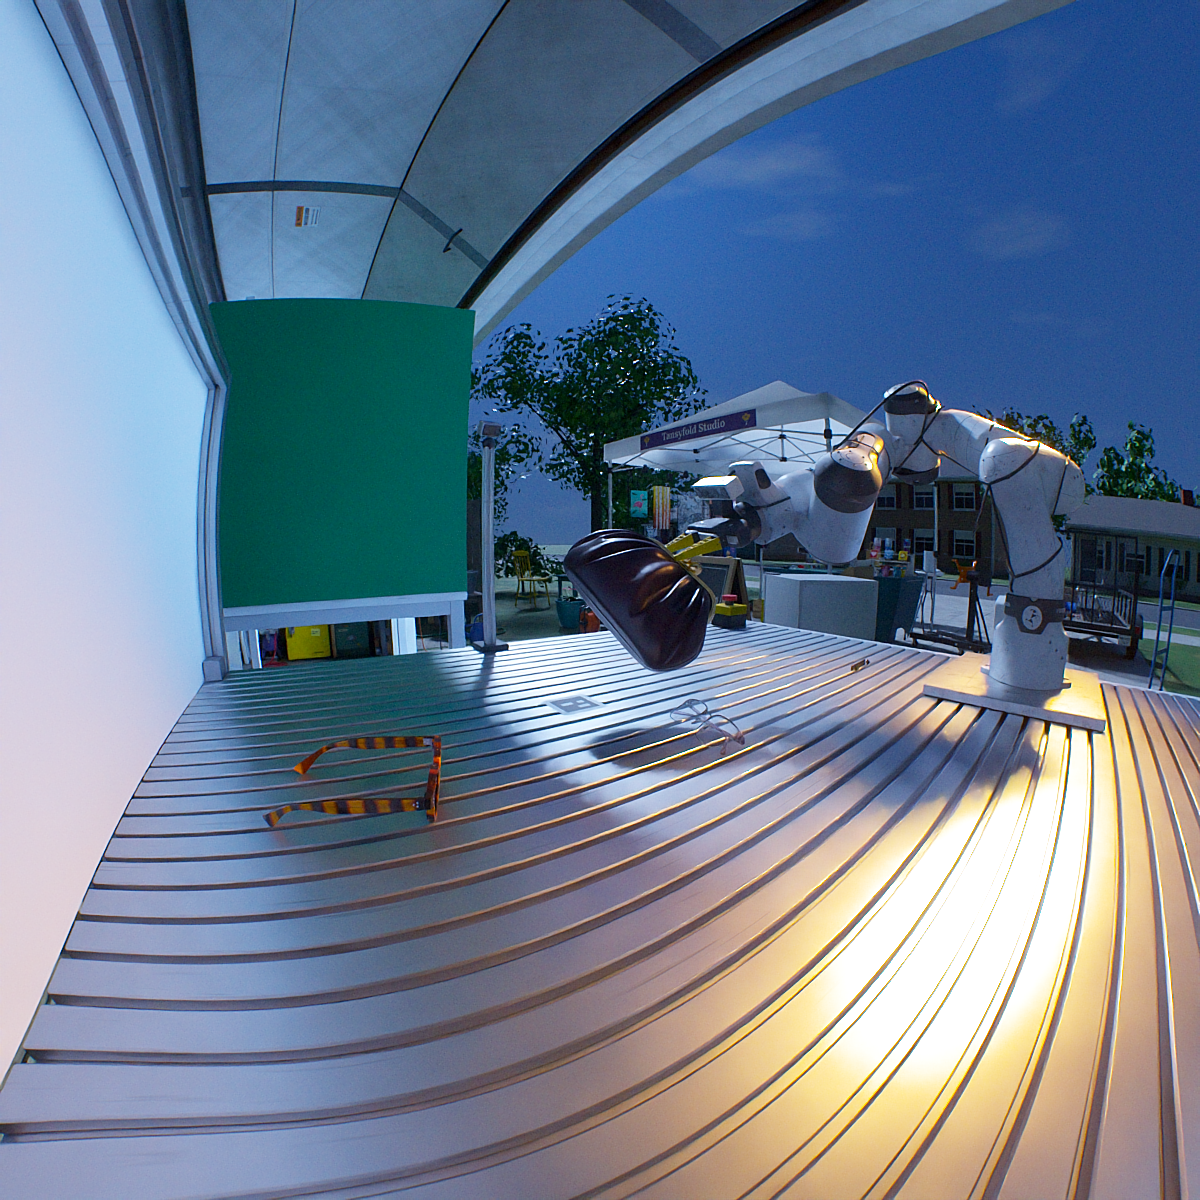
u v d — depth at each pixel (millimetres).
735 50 440
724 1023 153
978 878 210
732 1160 74
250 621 1172
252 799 317
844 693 645
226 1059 83
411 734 510
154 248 193
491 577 947
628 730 544
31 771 107
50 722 143
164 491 429
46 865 92
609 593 591
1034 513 491
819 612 2158
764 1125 89
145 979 95
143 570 365
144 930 127
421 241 1464
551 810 367
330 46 398
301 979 152
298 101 563
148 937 124
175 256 222
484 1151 80
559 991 185
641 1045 144
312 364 1162
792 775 412
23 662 120
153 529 397
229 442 1055
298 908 207
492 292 1691
